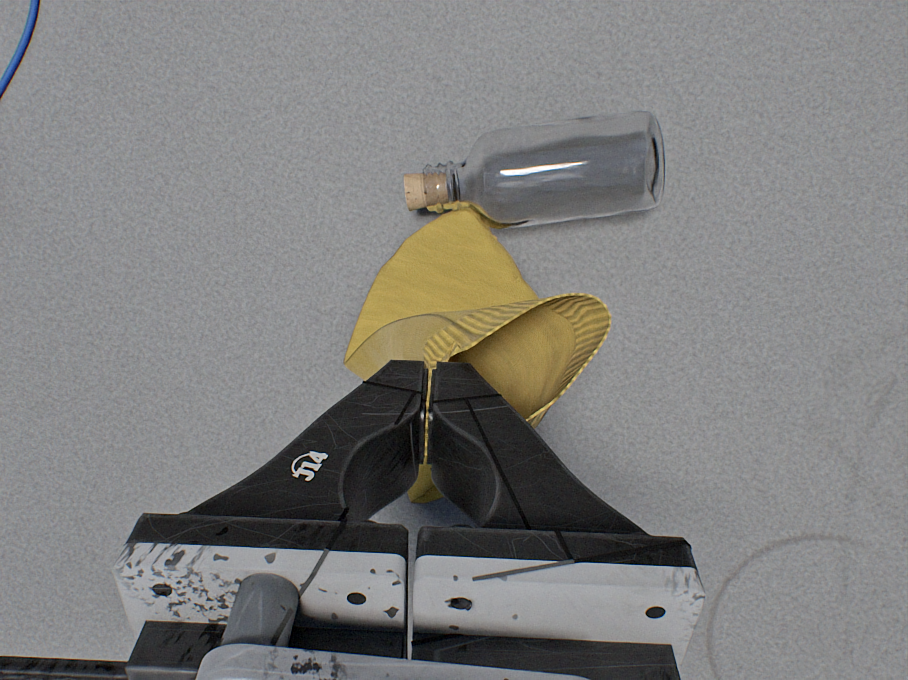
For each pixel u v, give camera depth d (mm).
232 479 331
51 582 343
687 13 299
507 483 135
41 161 327
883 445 306
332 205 317
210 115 318
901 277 300
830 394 306
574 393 315
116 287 328
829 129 298
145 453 334
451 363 173
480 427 150
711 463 313
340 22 311
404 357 207
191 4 315
